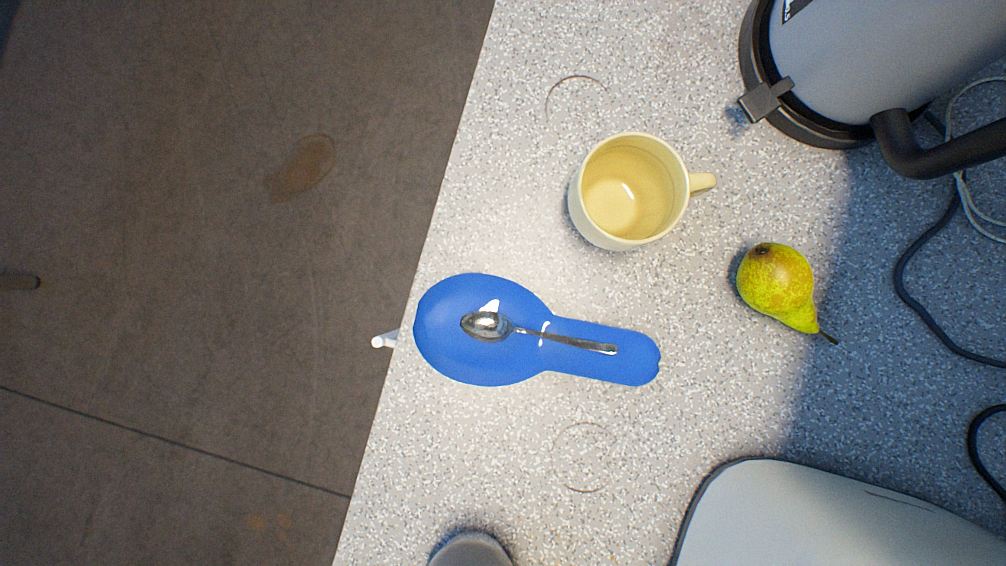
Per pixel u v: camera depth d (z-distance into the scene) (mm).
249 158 1363
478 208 433
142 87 1374
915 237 426
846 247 427
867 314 424
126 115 1372
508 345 421
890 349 423
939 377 422
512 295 423
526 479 424
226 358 1345
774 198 429
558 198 432
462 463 426
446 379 428
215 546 1329
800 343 425
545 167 433
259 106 1367
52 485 1341
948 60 304
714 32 435
